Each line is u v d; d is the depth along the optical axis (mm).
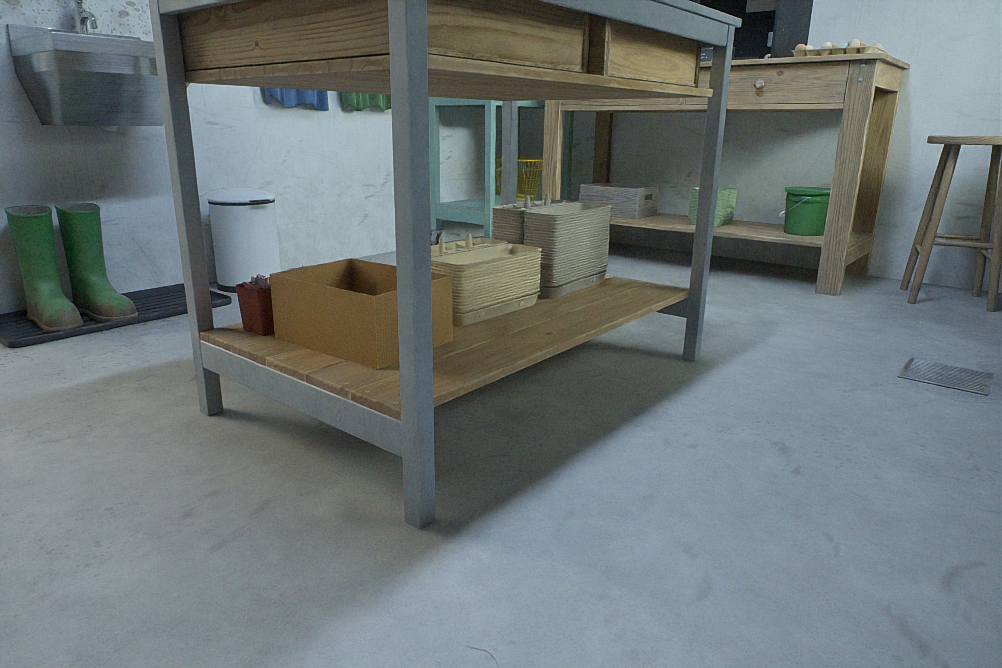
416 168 929
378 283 1492
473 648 843
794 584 968
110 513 1123
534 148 4051
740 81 2708
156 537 1060
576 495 1196
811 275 3028
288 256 3007
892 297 2646
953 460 1340
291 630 869
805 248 3186
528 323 1531
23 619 882
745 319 2315
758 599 937
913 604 930
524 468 1288
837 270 2626
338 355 1287
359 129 3174
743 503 1176
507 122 2123
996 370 1849
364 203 3283
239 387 1666
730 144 3305
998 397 1661
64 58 1898
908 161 2847
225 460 1305
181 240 1398
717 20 1580
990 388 1718
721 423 1495
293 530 1083
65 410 1521
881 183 2889
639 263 3250
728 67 1679
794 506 1169
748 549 1048
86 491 1189
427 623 884
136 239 2488
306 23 1061
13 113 2125
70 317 2061
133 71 2043
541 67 1210
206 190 2657
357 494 1190
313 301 1294
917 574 994
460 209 3432
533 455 1339
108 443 1368
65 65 1904
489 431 1442
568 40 1258
